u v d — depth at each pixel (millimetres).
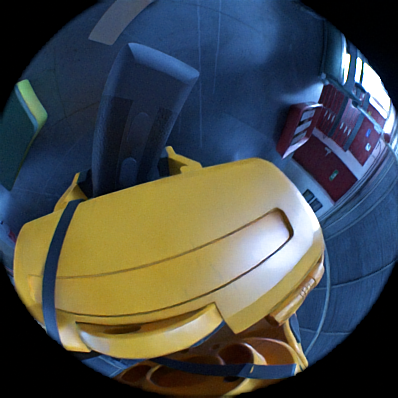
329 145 1645
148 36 53
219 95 143
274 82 160
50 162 74
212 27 62
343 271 1007
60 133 68
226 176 65
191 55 87
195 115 151
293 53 109
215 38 76
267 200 56
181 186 58
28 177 54
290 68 141
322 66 139
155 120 59
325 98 881
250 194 58
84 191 74
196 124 162
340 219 1483
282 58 118
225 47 89
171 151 95
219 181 62
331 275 1291
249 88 153
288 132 282
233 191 58
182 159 87
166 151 95
